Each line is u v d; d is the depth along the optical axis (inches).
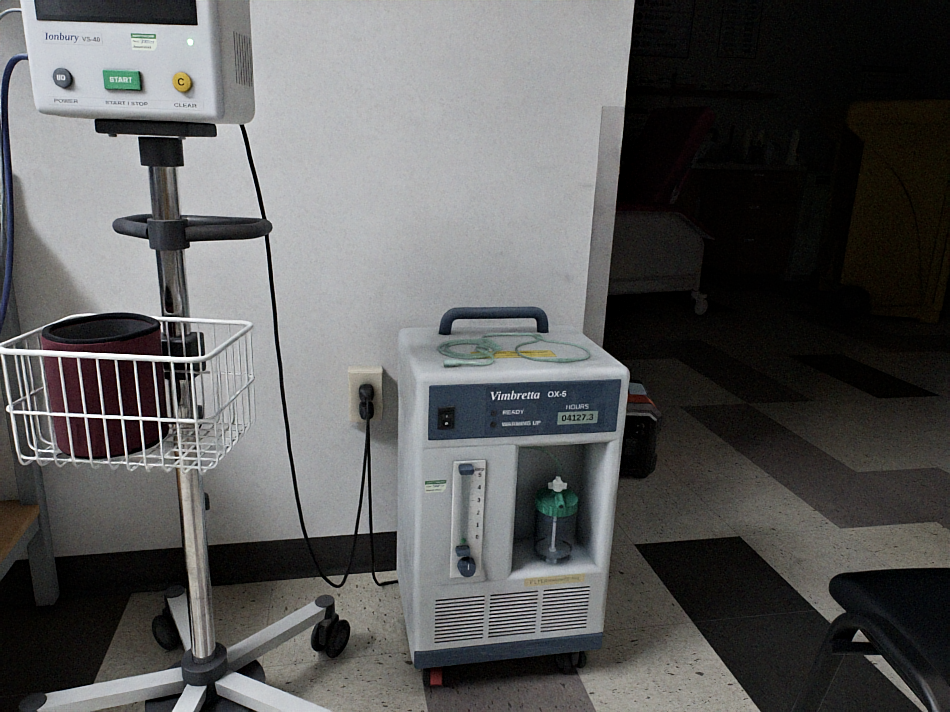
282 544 62.97
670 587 64.45
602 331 62.95
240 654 47.04
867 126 161.39
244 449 59.92
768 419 105.45
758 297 192.51
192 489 41.15
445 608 48.61
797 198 201.01
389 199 56.18
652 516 76.66
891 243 166.85
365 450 56.34
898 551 71.69
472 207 57.61
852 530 75.32
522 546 52.26
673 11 202.86
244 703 44.13
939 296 165.78
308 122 53.42
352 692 51.10
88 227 52.67
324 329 58.22
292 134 53.45
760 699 51.80
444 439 44.85
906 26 217.34
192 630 43.91
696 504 79.58
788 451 94.47
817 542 72.76
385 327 59.15
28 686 50.89
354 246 56.73
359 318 58.51
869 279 170.19
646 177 162.88
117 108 32.78
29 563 56.94
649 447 83.35
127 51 32.04
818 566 68.57
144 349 33.83
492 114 55.78
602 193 59.27
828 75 217.17
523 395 44.95
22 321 53.71
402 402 52.20
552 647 51.16
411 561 48.81
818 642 58.01
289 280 56.54
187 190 53.20
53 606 58.70
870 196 165.52
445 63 54.04
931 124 157.87
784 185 199.11
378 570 65.25
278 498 61.79
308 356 58.63
